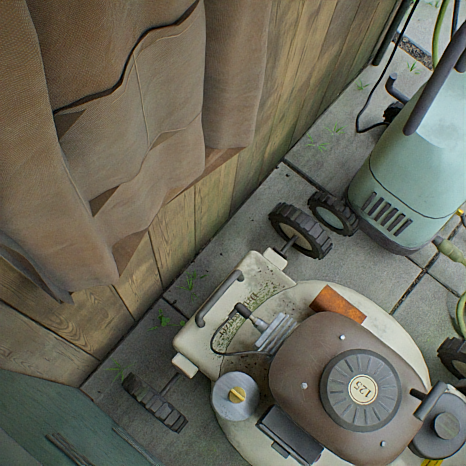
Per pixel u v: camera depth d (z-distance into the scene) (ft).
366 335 4.278
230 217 5.707
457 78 4.315
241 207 5.733
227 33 2.020
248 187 5.477
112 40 1.445
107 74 1.535
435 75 3.599
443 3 4.974
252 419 4.724
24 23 1.094
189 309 5.473
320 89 5.156
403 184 4.580
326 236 5.199
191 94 2.078
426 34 6.278
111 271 2.560
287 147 5.725
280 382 4.235
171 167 2.539
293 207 5.210
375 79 6.121
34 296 2.903
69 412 3.538
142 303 5.096
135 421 5.218
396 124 4.344
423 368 4.944
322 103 5.672
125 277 4.060
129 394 4.812
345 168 5.872
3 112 1.263
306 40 3.777
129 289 4.382
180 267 5.396
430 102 3.841
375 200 5.031
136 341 5.381
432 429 4.446
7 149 1.369
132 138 1.888
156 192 2.634
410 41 6.261
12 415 2.349
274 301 4.981
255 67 2.321
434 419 4.429
